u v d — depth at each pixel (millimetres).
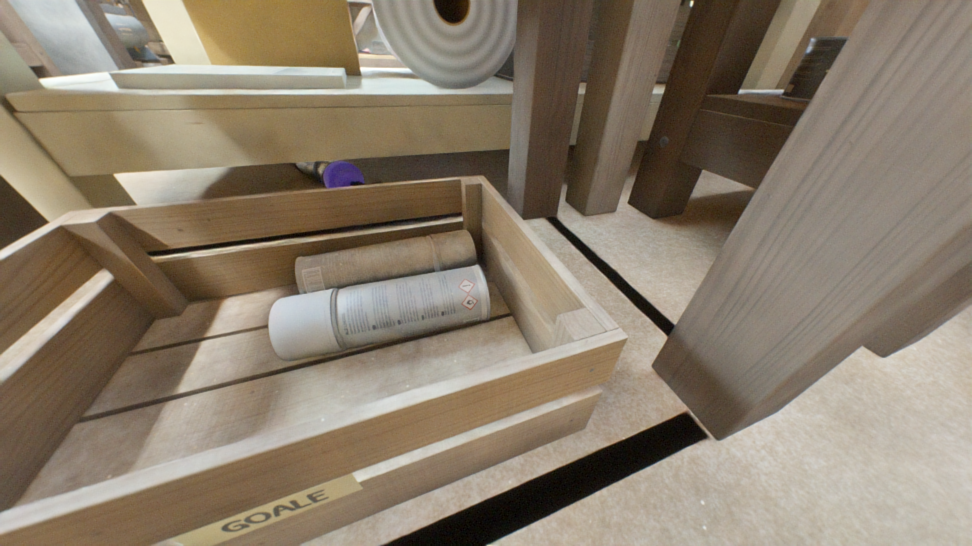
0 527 96
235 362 283
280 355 256
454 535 194
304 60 680
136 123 401
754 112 395
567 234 523
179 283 327
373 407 132
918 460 241
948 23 115
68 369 234
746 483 224
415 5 479
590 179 541
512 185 566
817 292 167
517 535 195
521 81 454
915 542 199
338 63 707
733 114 420
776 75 733
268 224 324
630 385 287
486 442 188
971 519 211
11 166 382
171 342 299
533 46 403
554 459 232
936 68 119
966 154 116
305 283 304
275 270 356
